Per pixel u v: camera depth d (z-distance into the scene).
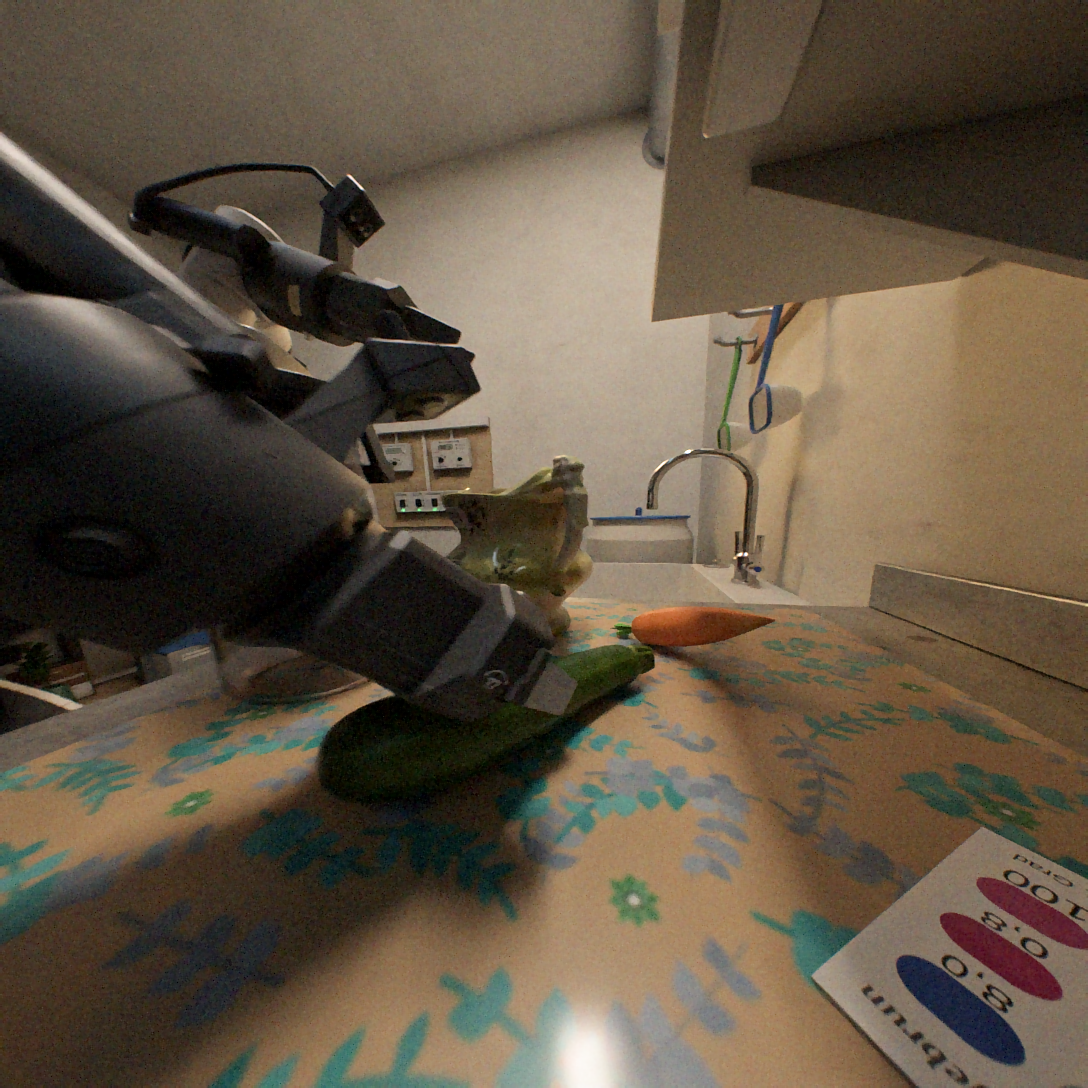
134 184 1.627
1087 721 0.196
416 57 1.200
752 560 0.741
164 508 0.071
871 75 0.178
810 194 0.220
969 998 0.085
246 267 0.339
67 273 0.085
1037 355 0.271
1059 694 0.224
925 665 0.270
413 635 0.106
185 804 0.150
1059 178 0.196
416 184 1.596
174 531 0.072
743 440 0.910
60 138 1.428
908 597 0.374
